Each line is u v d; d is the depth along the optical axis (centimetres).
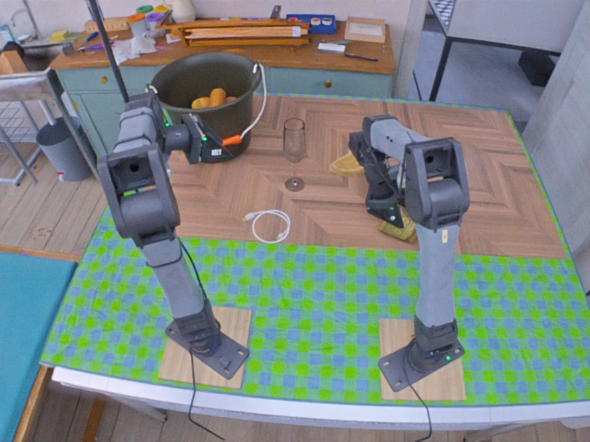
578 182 159.4
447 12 206.5
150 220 50.4
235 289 87.5
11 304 97.5
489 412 69.2
